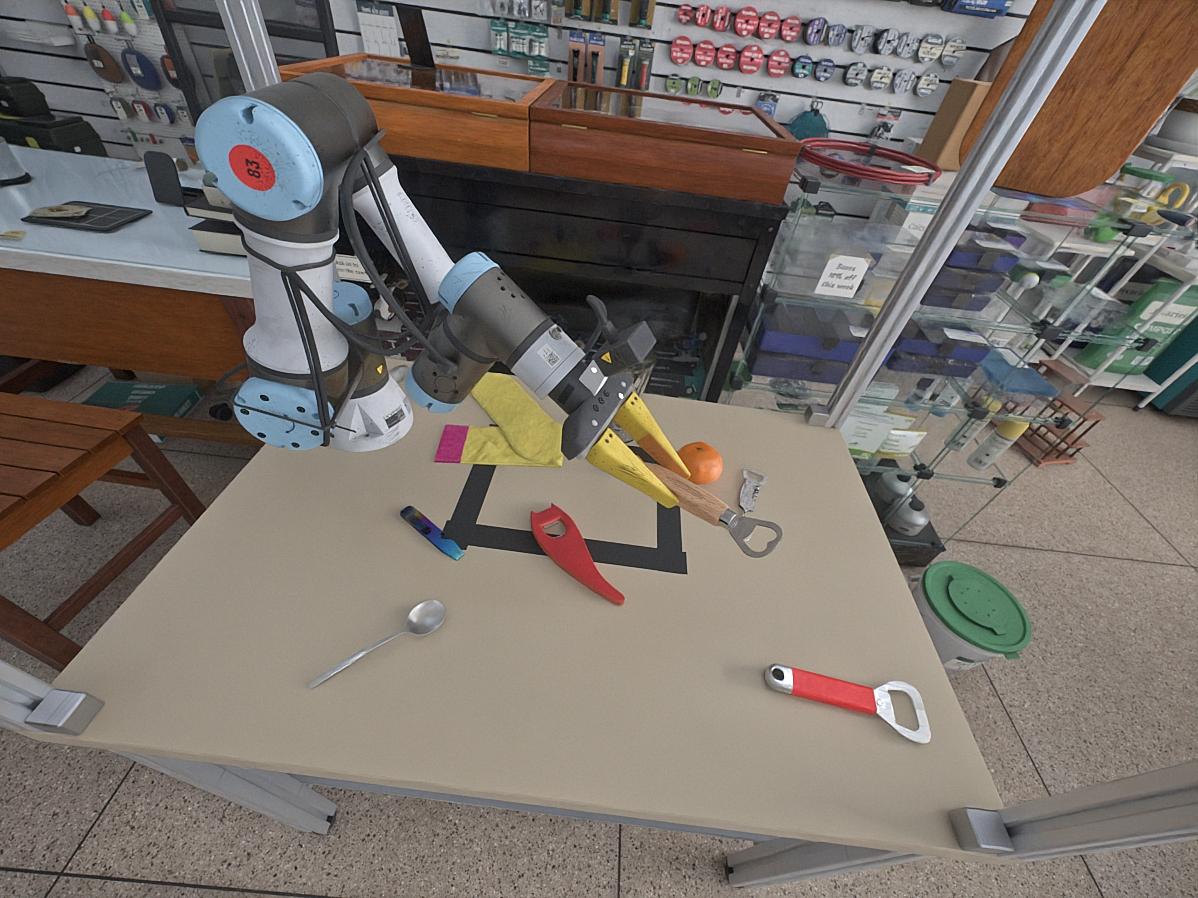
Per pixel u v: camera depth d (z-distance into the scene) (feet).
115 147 7.628
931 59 6.182
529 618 1.684
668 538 2.000
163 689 1.408
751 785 1.386
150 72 6.732
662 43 6.326
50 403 3.356
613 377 1.576
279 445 1.640
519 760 1.371
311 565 1.744
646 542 1.974
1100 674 4.270
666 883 2.948
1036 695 4.067
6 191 3.506
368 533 1.867
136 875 2.736
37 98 6.513
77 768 3.055
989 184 1.789
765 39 6.235
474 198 2.680
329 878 2.809
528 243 2.847
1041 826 1.231
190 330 3.296
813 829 1.325
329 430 1.593
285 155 1.053
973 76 6.365
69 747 3.128
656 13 6.125
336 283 1.927
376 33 6.379
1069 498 5.964
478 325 1.395
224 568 1.701
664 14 6.127
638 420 1.587
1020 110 1.648
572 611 1.720
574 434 1.381
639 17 6.015
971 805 1.407
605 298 4.272
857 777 1.429
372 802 3.085
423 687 1.485
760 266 2.845
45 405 3.338
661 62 6.465
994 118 1.701
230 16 1.645
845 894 2.998
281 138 1.032
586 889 2.890
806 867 2.105
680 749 1.435
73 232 3.150
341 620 1.610
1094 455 6.683
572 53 6.290
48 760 3.069
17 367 5.168
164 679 1.427
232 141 1.030
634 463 1.472
